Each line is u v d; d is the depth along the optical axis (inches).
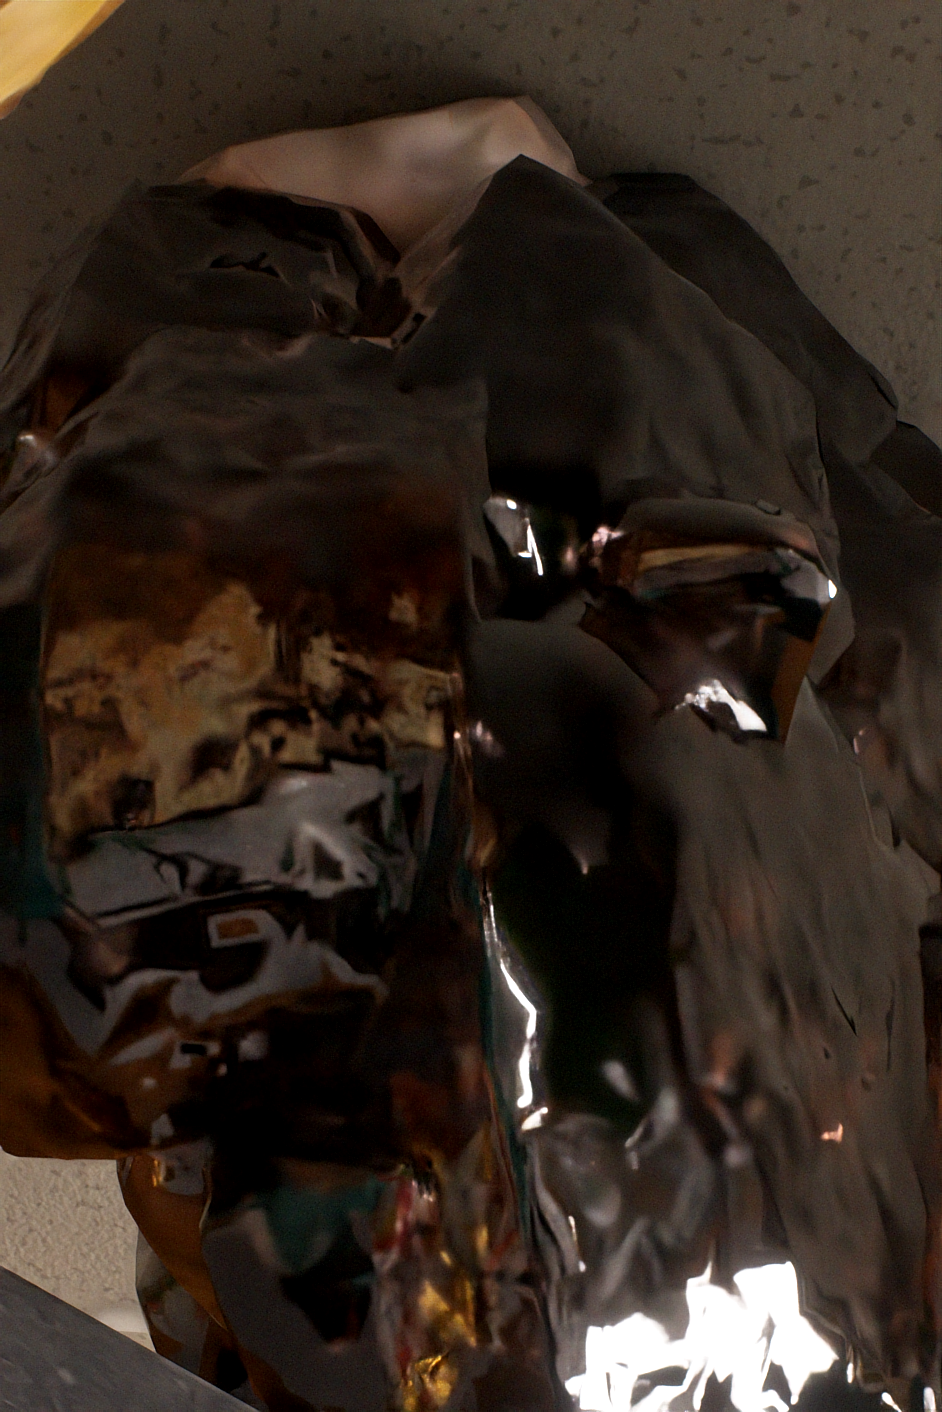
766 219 8.95
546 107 8.75
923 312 9.12
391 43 8.65
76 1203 11.52
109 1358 3.81
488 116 8.48
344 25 8.62
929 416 9.34
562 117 8.77
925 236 8.97
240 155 8.41
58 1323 3.80
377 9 8.59
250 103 8.77
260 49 8.67
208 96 8.76
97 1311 11.88
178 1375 3.86
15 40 5.78
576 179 8.72
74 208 8.99
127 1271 11.74
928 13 8.55
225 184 8.41
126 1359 3.83
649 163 8.85
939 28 8.57
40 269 9.12
